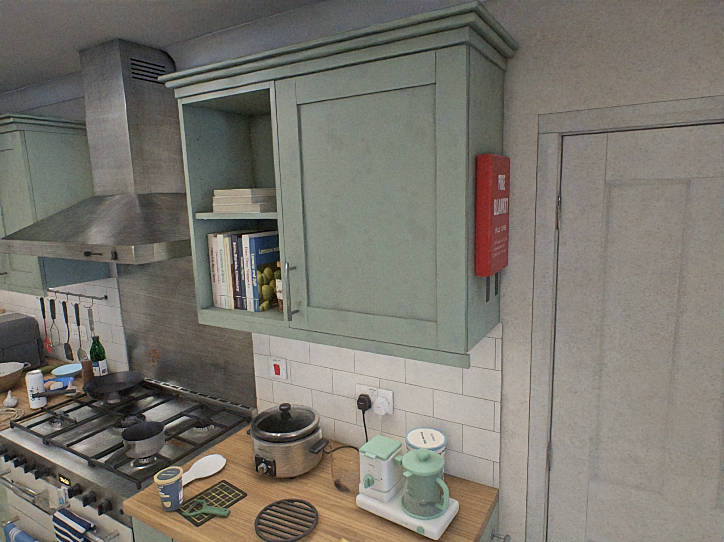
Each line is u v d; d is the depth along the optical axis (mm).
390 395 1603
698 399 1171
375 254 1204
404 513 1299
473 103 1054
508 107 1274
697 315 1144
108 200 1812
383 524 1322
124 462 1619
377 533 1288
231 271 1536
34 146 2050
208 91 1387
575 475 1357
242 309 1548
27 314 2883
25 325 2575
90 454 1745
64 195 2168
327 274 1293
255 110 1617
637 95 1121
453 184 1060
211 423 1880
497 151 1249
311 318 1337
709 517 1200
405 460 1310
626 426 1270
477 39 1027
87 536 1521
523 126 1262
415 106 1085
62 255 1666
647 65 1101
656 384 1219
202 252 1571
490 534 1404
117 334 2421
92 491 1584
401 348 1200
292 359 1820
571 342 1304
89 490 1600
